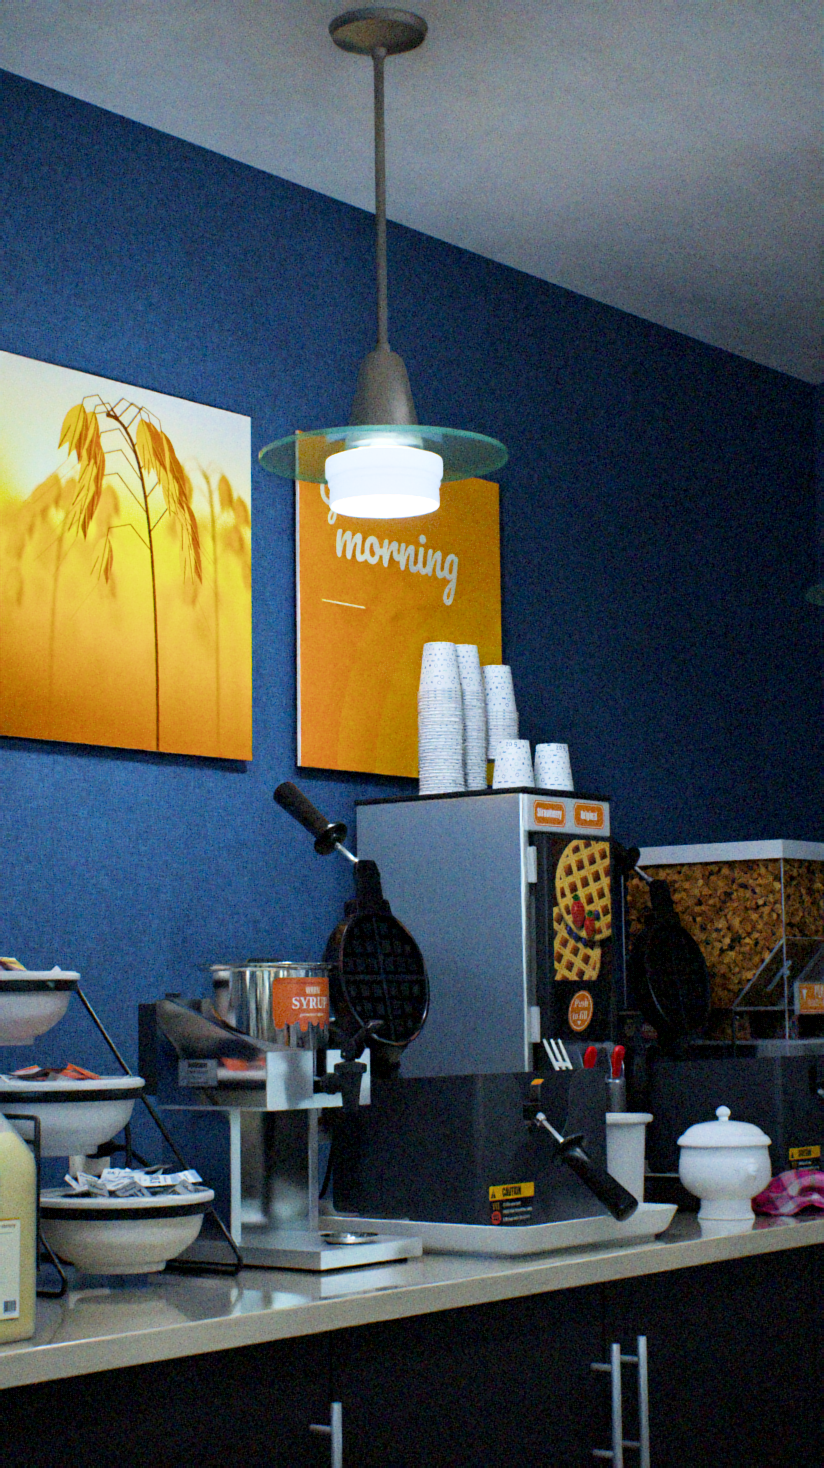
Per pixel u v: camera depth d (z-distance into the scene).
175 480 3.295
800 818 4.631
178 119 3.330
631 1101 3.673
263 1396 2.298
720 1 2.962
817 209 3.749
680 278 4.098
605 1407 2.744
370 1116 2.872
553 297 4.112
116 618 3.184
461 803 3.381
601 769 4.106
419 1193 2.816
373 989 3.027
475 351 3.919
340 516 3.568
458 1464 2.522
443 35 3.053
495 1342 2.589
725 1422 2.935
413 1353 2.479
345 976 2.989
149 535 3.246
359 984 3.027
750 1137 3.128
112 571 3.185
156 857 3.242
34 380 3.102
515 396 3.998
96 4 2.944
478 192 3.647
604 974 3.396
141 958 3.204
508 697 3.556
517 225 3.805
